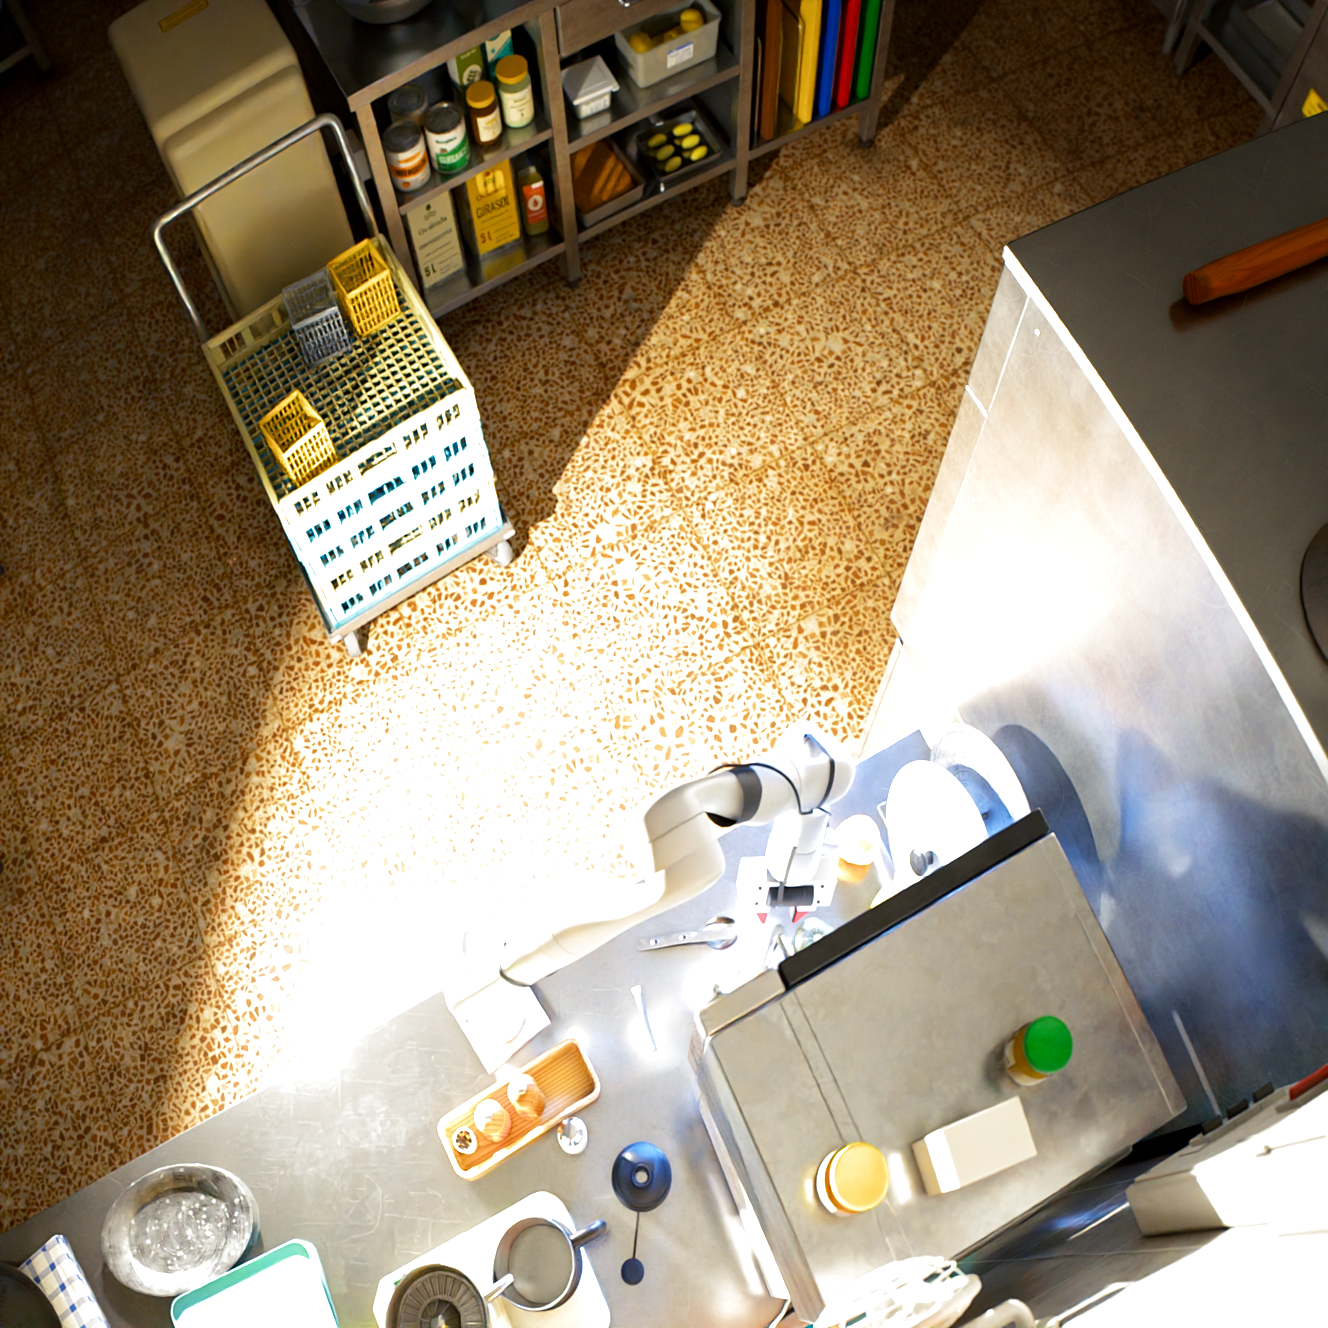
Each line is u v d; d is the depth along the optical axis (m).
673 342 2.875
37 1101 2.981
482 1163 1.825
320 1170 1.923
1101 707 1.288
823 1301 1.192
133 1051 2.933
